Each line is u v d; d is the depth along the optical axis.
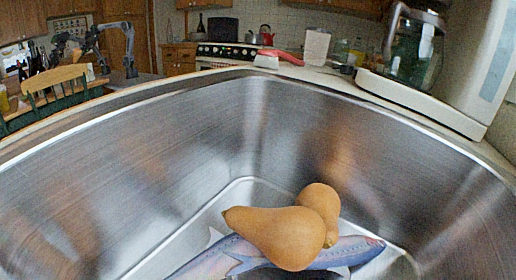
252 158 0.334
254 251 0.206
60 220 0.121
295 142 0.279
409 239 0.209
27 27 1.479
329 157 0.254
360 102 0.200
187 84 0.201
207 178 0.277
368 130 0.204
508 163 0.128
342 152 0.239
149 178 0.189
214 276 0.192
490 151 0.154
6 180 0.081
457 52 0.161
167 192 0.218
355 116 0.208
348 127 0.220
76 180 0.126
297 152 0.284
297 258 0.145
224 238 0.232
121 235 0.181
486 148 0.162
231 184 0.340
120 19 2.365
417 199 0.187
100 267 0.167
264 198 0.317
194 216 0.280
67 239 0.130
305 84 0.240
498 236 0.077
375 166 0.215
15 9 1.223
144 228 0.206
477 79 0.125
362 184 0.236
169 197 0.224
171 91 0.178
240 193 0.325
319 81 0.289
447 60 0.196
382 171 0.211
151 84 0.214
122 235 0.182
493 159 0.128
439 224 0.168
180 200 0.244
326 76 0.356
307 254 0.144
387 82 0.232
